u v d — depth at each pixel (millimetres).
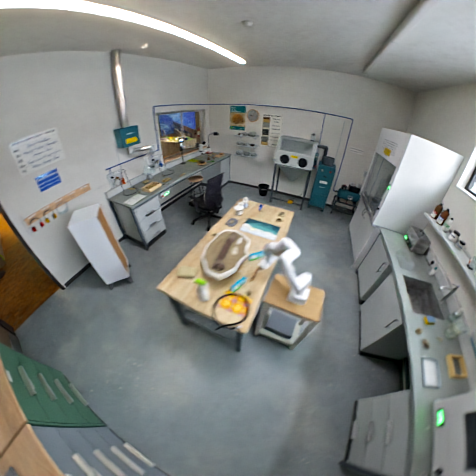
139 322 1769
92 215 1517
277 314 1738
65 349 1305
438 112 1480
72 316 1639
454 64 704
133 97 2128
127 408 1044
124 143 2170
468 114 943
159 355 1513
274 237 1882
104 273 1876
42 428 341
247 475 721
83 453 396
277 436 986
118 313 1811
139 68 1962
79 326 1566
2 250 2098
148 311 1897
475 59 461
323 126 3197
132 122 2313
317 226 3458
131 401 1104
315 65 2373
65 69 1104
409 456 331
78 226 1427
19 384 456
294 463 786
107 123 1943
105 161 2145
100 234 1618
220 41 1693
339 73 2454
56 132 1358
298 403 1212
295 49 1801
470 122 935
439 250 1375
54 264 1742
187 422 1050
